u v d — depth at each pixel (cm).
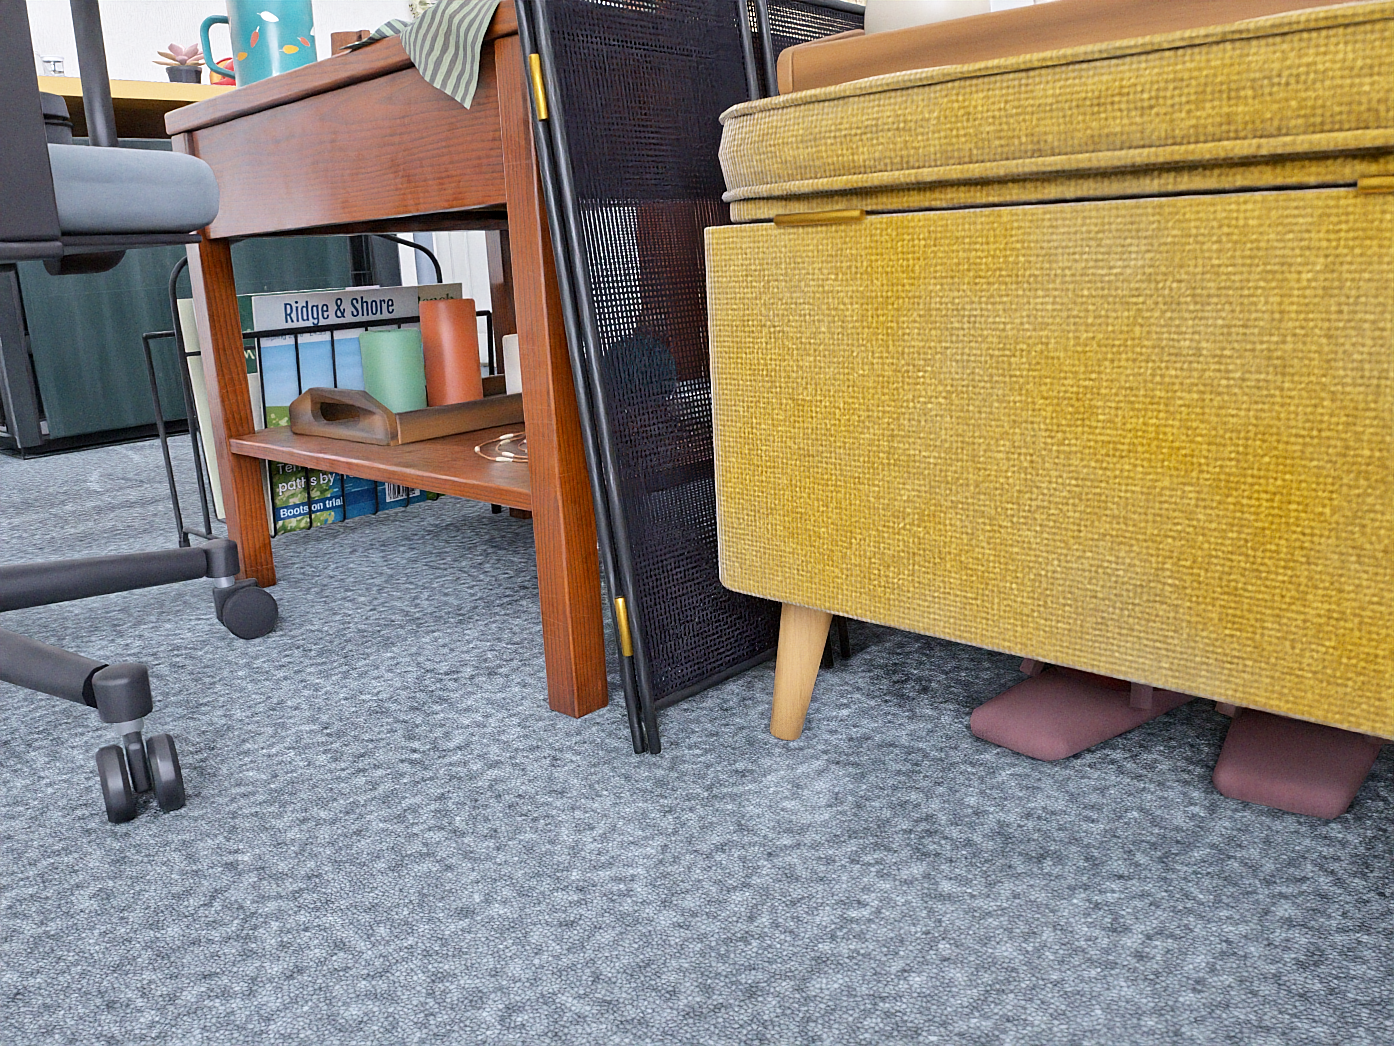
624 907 56.6
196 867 62.2
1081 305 51.6
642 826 64.7
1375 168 42.6
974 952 51.4
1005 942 52.0
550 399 74.6
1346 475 45.2
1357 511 45.1
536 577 117.0
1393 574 44.7
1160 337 49.4
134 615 110.4
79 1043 47.7
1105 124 48.3
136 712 67.7
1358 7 40.7
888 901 55.9
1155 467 50.8
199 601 114.2
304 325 122.4
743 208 65.3
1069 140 49.7
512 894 58.3
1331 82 41.9
